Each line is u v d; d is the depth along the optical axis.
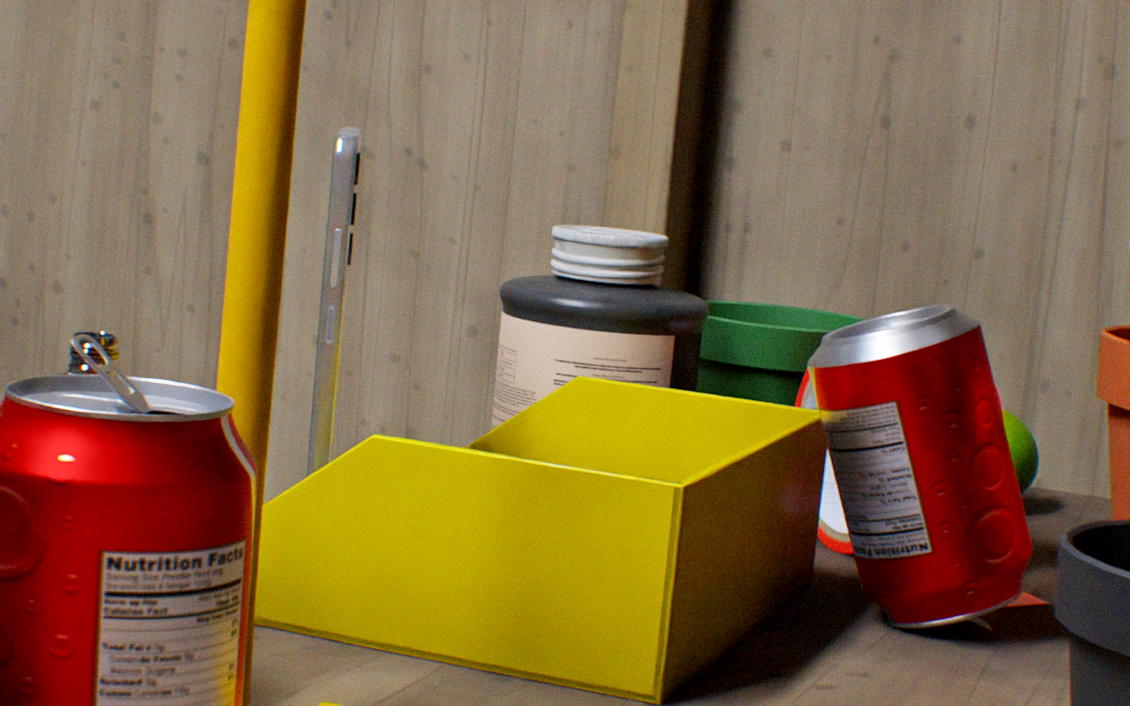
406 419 1.340
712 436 0.869
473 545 0.693
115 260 1.401
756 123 1.250
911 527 0.780
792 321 1.071
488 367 1.319
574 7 1.281
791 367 0.977
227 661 0.486
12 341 1.434
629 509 0.674
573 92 1.286
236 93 1.361
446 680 0.681
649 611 0.675
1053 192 1.196
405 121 1.324
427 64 1.316
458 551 0.695
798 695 0.702
